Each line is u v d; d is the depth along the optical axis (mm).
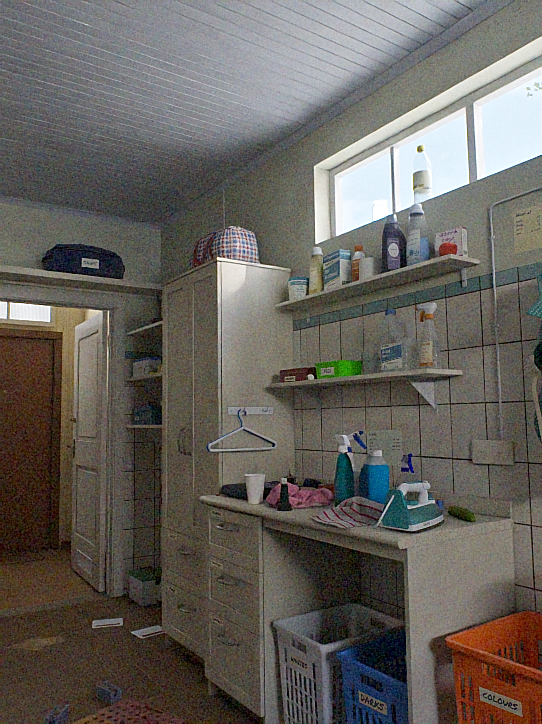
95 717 2467
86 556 4609
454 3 2194
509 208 2115
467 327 2242
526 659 1900
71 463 6009
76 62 2524
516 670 1517
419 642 1755
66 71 2588
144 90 2747
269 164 3418
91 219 4366
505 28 2159
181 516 3165
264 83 2704
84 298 4272
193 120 3030
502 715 1564
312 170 3079
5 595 4285
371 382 2655
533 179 2042
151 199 4108
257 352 3019
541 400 1894
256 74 2632
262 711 2321
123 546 4289
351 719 1975
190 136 3205
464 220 2274
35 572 4930
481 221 2210
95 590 4383
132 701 2602
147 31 2329
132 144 3283
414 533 1807
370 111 2734
